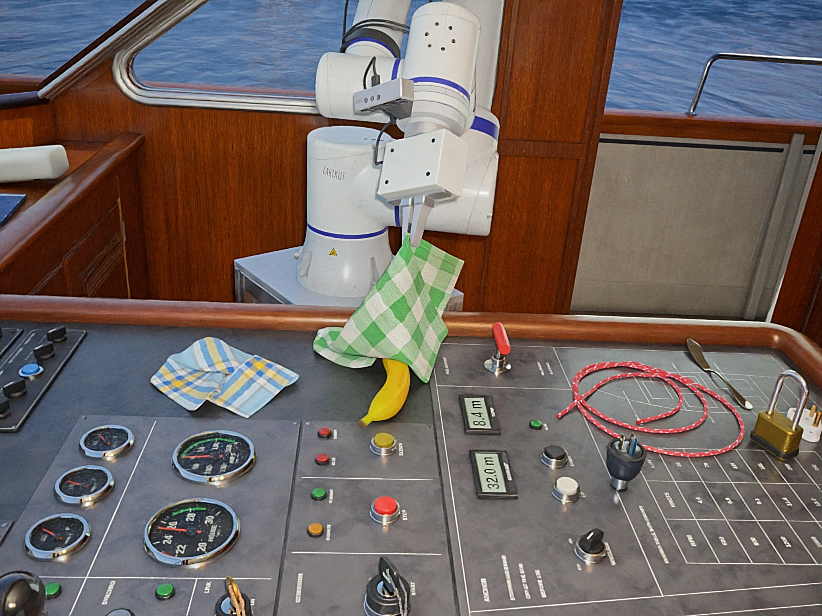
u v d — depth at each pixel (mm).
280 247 2272
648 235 3307
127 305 1134
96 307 1126
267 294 1492
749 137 3137
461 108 1040
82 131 2093
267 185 2187
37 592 443
